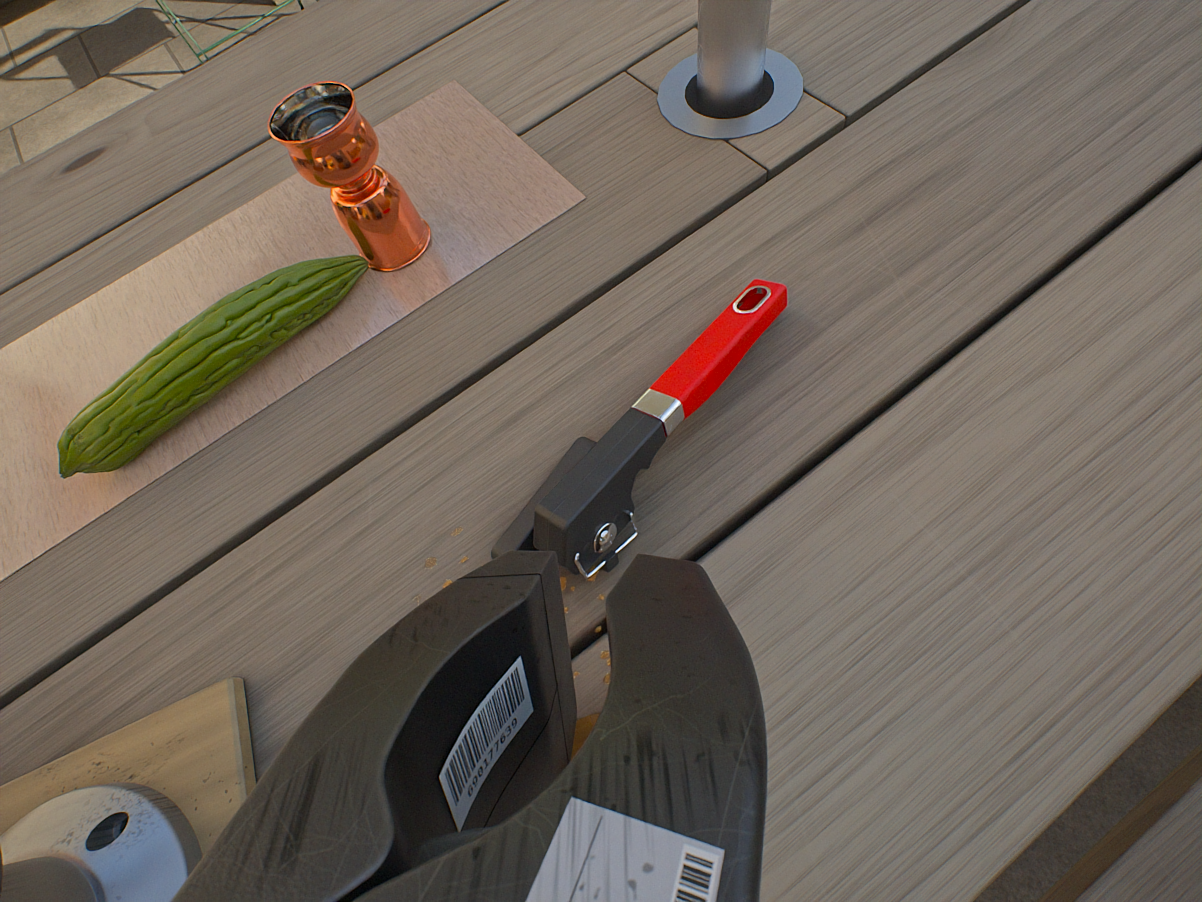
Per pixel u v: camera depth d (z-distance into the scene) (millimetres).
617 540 253
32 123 1953
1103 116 313
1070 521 229
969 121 326
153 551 287
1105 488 232
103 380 342
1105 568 220
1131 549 221
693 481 260
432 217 358
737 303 275
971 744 203
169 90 474
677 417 243
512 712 119
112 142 453
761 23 318
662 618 107
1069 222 288
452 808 101
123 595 279
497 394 296
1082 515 229
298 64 460
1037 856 754
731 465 260
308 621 259
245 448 305
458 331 317
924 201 307
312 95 287
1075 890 410
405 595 258
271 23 1995
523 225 343
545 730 133
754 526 247
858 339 278
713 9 311
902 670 216
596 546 232
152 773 232
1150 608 212
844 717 212
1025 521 231
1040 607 218
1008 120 322
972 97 334
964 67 345
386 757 80
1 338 374
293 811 74
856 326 281
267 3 2061
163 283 370
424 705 92
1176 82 315
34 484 316
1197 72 316
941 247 293
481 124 390
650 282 312
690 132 355
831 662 220
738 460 261
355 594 261
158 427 300
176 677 258
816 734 211
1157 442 237
